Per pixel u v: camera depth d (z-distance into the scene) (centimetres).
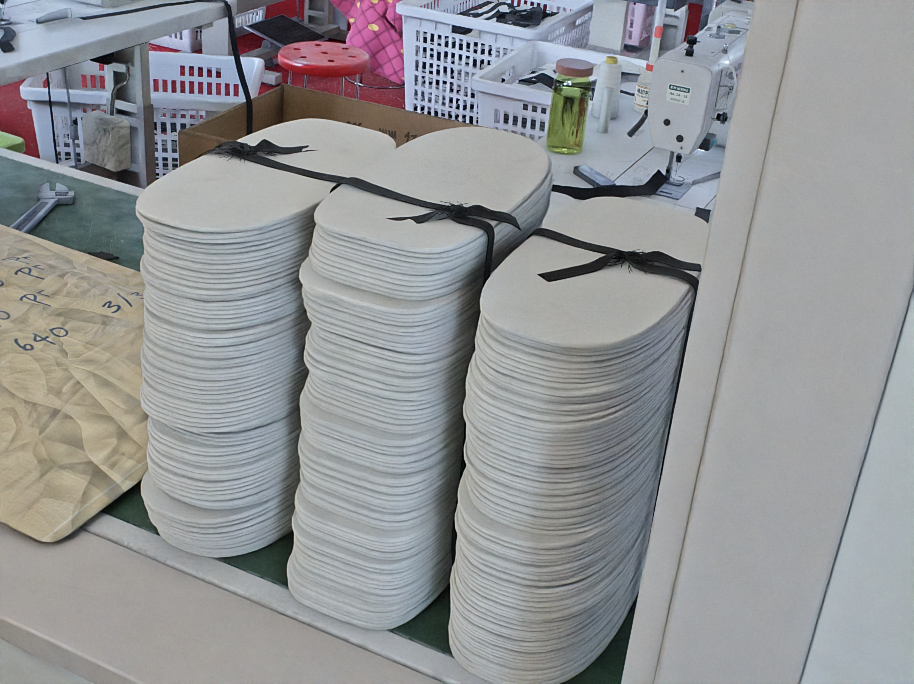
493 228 101.6
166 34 299.2
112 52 308.0
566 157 233.6
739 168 64.7
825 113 61.2
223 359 108.4
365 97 504.5
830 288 64.7
